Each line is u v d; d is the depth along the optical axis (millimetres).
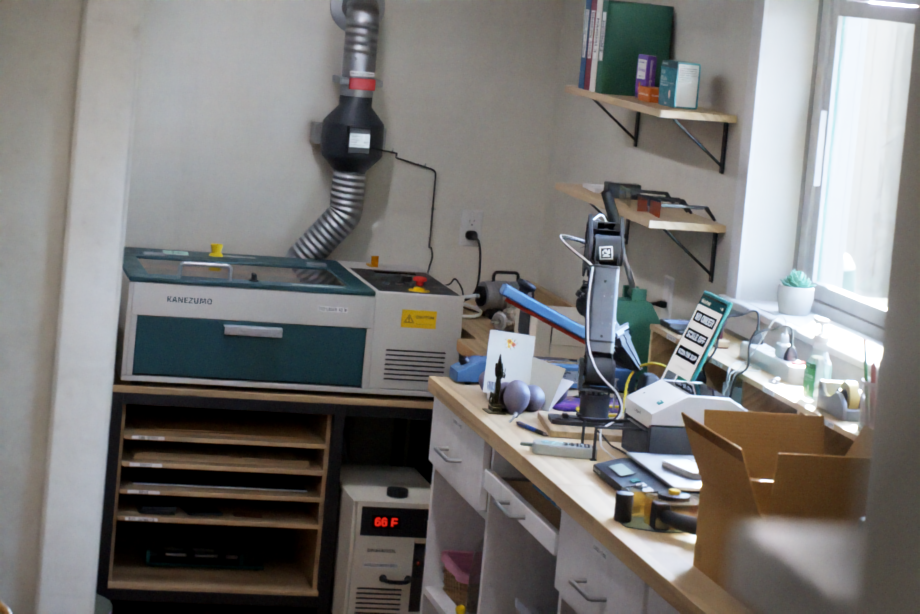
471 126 7658
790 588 624
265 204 7556
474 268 7693
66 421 2716
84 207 2703
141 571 6947
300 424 7135
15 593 2736
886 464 452
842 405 4851
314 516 6972
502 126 7676
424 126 7630
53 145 2707
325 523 6881
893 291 454
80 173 2699
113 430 6751
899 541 443
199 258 7225
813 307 5852
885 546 449
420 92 7620
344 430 7618
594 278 5412
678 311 6394
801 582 618
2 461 2723
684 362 5373
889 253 457
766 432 4262
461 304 6907
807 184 5948
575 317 6660
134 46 2705
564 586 4726
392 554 6767
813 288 5757
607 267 5406
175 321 6760
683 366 5368
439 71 7626
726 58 6181
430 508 5921
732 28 6154
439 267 7672
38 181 2707
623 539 4376
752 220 5948
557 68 7695
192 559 7048
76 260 2705
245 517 6901
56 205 2713
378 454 7680
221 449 6981
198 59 7486
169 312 6756
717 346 5534
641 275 6718
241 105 7520
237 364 6801
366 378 6872
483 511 5432
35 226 2710
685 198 6408
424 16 7605
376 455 7679
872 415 459
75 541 2729
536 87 7687
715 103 6236
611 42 6560
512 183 7696
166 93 7475
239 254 7401
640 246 6746
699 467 4199
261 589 6869
